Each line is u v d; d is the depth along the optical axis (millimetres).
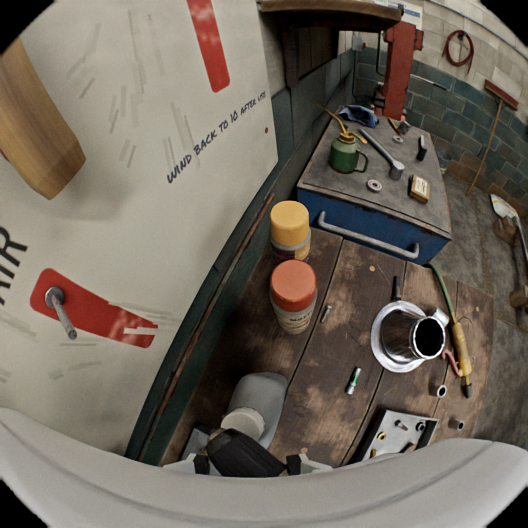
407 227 481
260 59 183
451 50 602
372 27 154
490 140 1001
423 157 539
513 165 1039
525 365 716
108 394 144
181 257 212
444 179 1738
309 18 180
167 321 218
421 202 474
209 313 365
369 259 470
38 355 75
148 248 165
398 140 599
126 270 148
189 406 368
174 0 52
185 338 332
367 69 1320
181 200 183
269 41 225
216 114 174
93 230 109
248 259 453
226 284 392
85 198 95
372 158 569
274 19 195
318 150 610
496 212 1416
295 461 110
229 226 285
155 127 122
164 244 182
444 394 272
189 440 304
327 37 426
